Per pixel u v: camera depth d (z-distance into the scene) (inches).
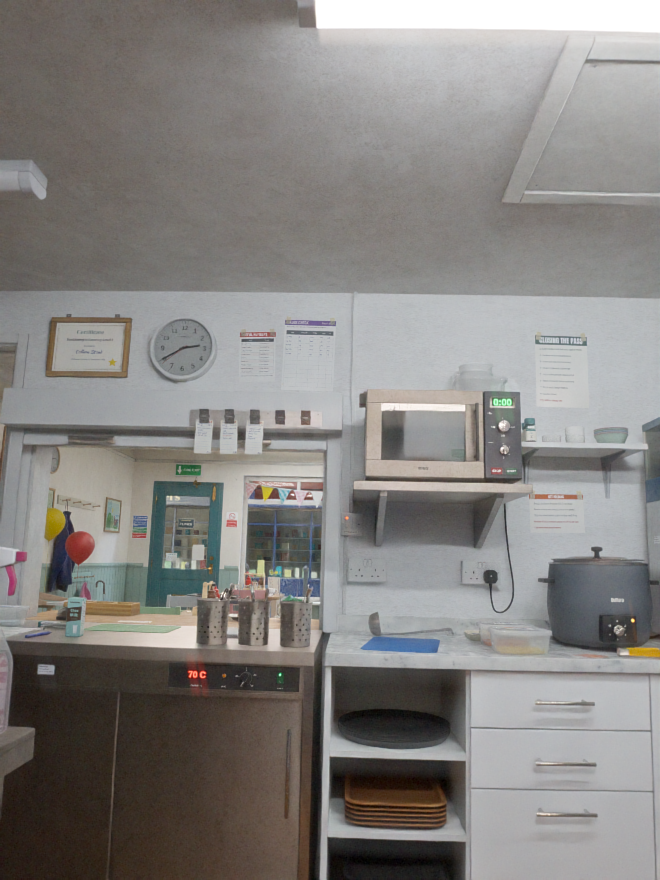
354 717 86.63
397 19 48.23
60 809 73.97
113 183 77.08
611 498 100.65
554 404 103.49
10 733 37.69
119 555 321.42
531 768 73.06
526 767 73.09
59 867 72.85
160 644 77.76
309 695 75.23
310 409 97.71
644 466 98.15
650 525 95.67
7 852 73.29
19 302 109.45
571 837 71.62
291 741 75.41
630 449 93.95
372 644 82.53
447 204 80.03
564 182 73.99
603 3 46.21
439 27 49.05
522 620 97.12
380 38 54.31
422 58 56.42
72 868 72.80
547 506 100.71
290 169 73.60
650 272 96.74
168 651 75.74
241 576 331.66
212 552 331.58
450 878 82.46
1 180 72.07
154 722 76.23
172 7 51.53
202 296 108.58
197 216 84.41
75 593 270.07
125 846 73.88
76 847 73.19
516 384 104.30
